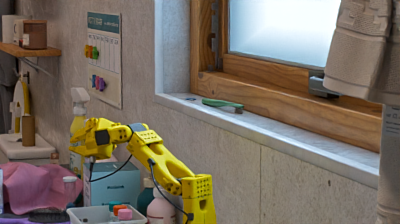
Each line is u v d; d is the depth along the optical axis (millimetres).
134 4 2238
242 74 1946
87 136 1630
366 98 931
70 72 2946
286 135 1513
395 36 943
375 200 1195
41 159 3145
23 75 3677
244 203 1619
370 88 932
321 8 1632
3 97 3910
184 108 1905
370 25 962
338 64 974
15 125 3748
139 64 2211
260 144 1548
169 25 2095
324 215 1333
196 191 1476
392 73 949
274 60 1818
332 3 1592
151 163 1515
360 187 1232
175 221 1949
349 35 972
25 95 3582
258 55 1900
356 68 962
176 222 1978
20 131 3610
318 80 1502
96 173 2087
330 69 982
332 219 1310
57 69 3127
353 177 1247
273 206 1502
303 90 1676
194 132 1856
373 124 1353
